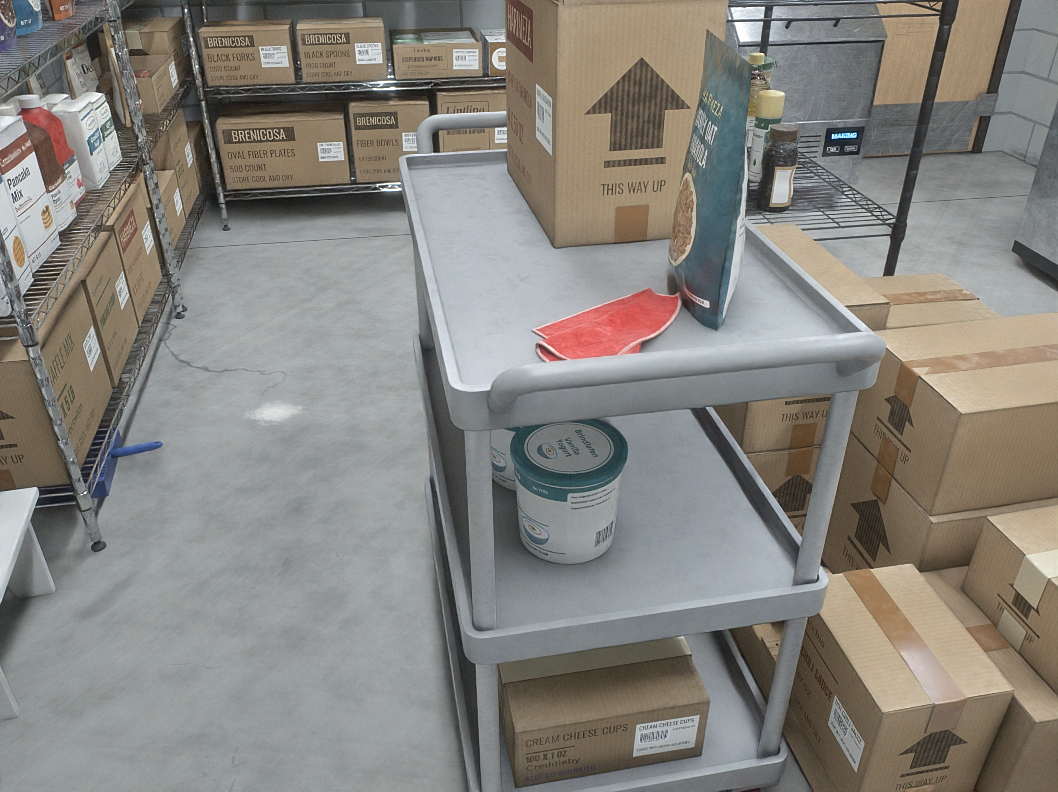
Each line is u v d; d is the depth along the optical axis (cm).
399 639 179.8
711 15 114.0
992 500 145.0
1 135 183.3
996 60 441.0
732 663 151.0
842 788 134.6
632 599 115.9
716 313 104.3
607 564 121.6
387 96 370.6
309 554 201.3
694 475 138.8
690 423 151.3
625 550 124.0
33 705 165.9
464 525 128.5
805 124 366.4
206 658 175.5
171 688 169.3
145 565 198.2
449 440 146.9
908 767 128.8
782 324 106.3
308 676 171.7
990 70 444.1
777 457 169.5
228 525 209.9
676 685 131.4
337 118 358.1
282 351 282.1
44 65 194.4
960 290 188.9
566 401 91.9
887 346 151.1
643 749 132.0
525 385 82.6
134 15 365.6
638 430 149.4
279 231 369.9
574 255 124.2
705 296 104.3
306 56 344.2
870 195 409.0
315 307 309.0
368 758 156.3
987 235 367.1
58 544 204.1
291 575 195.5
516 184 148.7
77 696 167.6
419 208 140.2
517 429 128.3
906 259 345.6
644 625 111.7
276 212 389.0
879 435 155.5
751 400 96.5
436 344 103.7
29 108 216.4
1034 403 135.8
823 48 351.2
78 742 159.0
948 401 136.3
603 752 130.7
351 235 366.2
